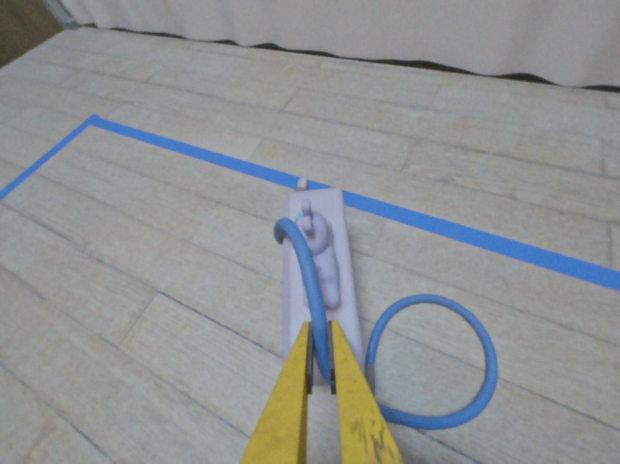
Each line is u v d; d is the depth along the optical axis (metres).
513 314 0.213
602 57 0.304
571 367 0.192
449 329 0.214
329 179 0.307
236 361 0.221
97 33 0.609
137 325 0.248
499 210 0.261
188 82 0.453
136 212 0.319
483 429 0.181
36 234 0.321
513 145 0.299
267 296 0.246
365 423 0.078
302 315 0.156
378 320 0.217
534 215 0.254
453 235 0.254
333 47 0.432
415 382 0.199
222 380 0.215
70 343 0.247
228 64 0.467
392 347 0.212
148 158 0.366
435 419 0.168
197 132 0.381
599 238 0.235
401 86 0.377
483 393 0.183
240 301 0.247
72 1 0.613
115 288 0.270
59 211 0.336
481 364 0.199
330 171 0.313
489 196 0.270
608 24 0.280
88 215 0.326
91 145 0.397
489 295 0.223
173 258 0.280
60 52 0.581
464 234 0.253
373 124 0.345
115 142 0.393
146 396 0.216
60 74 0.528
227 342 0.230
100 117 0.432
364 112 0.358
